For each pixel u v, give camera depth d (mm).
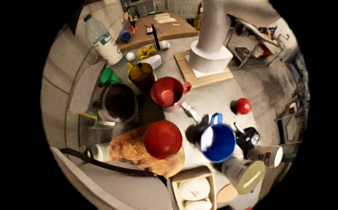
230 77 272
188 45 381
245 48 1355
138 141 132
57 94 86
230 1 64
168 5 1460
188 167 183
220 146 179
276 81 1271
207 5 99
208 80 269
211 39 171
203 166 181
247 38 2110
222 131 183
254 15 60
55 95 76
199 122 233
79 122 163
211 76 275
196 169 175
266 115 988
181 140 99
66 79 127
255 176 73
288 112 705
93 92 85
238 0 52
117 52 297
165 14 709
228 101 253
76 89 91
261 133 885
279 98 1077
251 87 1227
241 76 1331
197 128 226
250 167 88
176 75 303
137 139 133
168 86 247
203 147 200
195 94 269
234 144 132
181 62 308
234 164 135
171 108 194
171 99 261
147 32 449
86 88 88
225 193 123
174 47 377
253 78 1309
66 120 113
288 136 488
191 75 280
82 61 205
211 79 270
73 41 120
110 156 115
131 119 216
